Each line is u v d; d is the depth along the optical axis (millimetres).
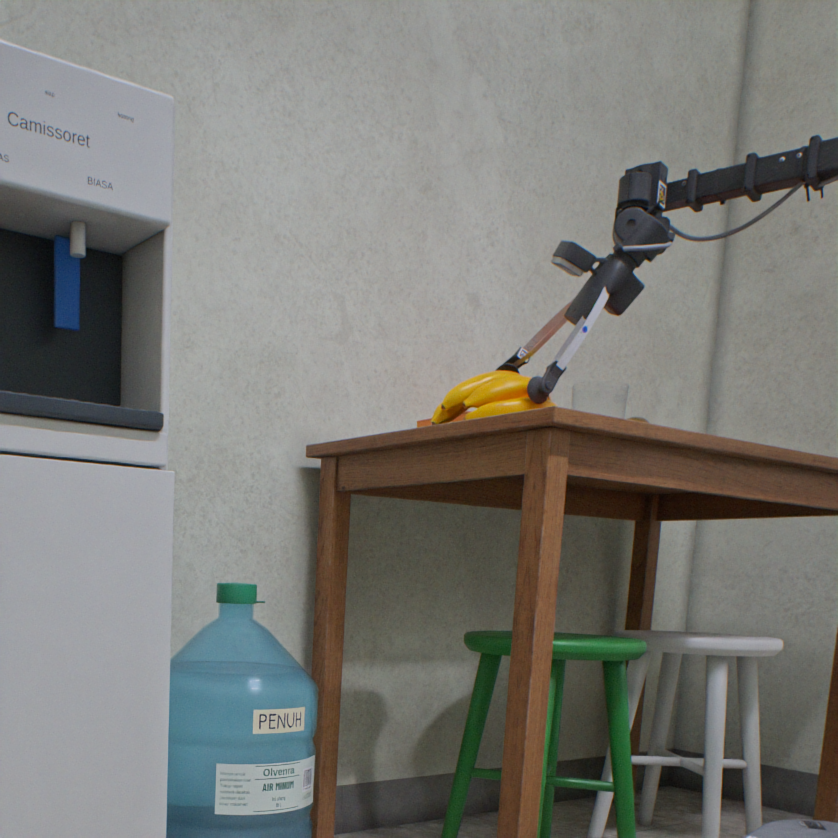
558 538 1360
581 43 1997
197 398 1645
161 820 1237
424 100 1807
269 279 1686
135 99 1082
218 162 1602
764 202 2260
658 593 2403
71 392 1226
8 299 1167
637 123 2120
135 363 1225
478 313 1954
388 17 1738
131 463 1147
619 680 1630
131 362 1234
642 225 1397
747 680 1893
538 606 1358
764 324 2275
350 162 1740
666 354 2286
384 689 1966
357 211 1763
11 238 1159
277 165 1662
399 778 2025
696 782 2482
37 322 1190
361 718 1945
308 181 1699
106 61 1479
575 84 2005
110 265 1229
